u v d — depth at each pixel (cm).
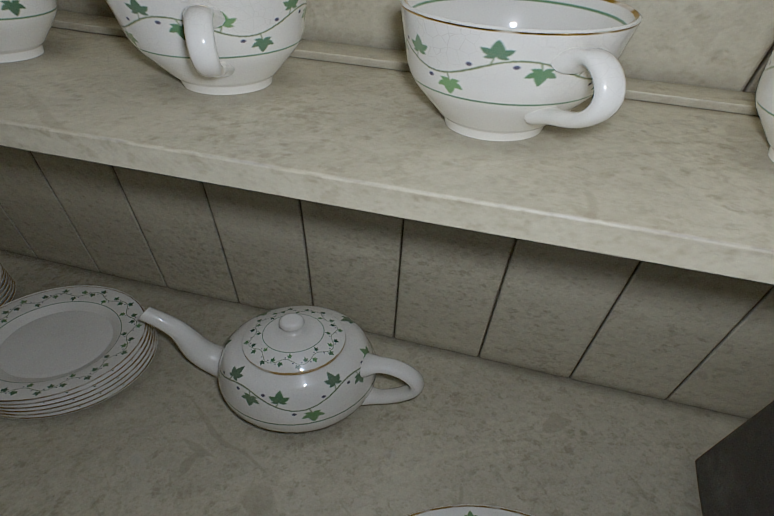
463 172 20.5
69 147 22.8
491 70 18.6
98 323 53.4
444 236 44.4
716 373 47.8
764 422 38.8
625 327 46.6
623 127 24.5
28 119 22.9
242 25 22.0
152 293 63.1
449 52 18.8
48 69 28.0
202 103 25.0
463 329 53.5
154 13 21.2
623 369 51.1
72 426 48.3
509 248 43.4
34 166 53.0
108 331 52.6
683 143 23.3
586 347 50.3
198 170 21.6
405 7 19.4
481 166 20.9
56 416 49.1
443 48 18.8
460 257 45.8
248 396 42.0
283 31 23.5
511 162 21.3
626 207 18.8
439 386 53.5
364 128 23.4
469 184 19.7
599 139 23.3
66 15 36.8
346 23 32.9
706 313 42.7
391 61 29.6
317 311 46.7
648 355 48.6
